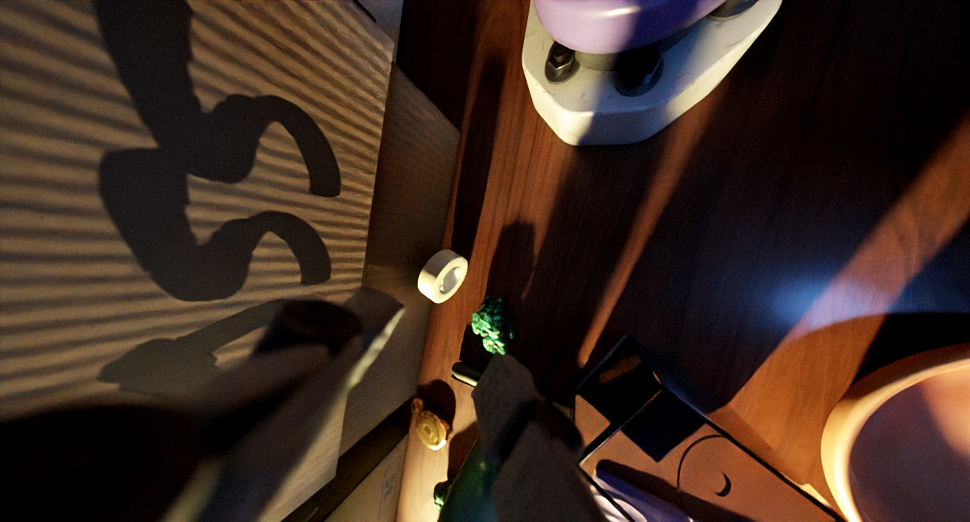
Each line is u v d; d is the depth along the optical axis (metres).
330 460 0.164
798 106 0.136
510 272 0.220
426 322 0.262
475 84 0.229
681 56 0.124
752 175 0.146
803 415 0.140
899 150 0.121
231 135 0.088
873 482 0.124
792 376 0.141
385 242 0.179
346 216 0.132
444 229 0.252
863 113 0.126
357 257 0.144
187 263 0.086
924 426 0.115
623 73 0.130
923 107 0.118
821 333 0.135
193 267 0.087
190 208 0.084
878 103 0.124
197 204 0.085
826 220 0.133
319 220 0.121
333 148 0.119
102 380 0.076
